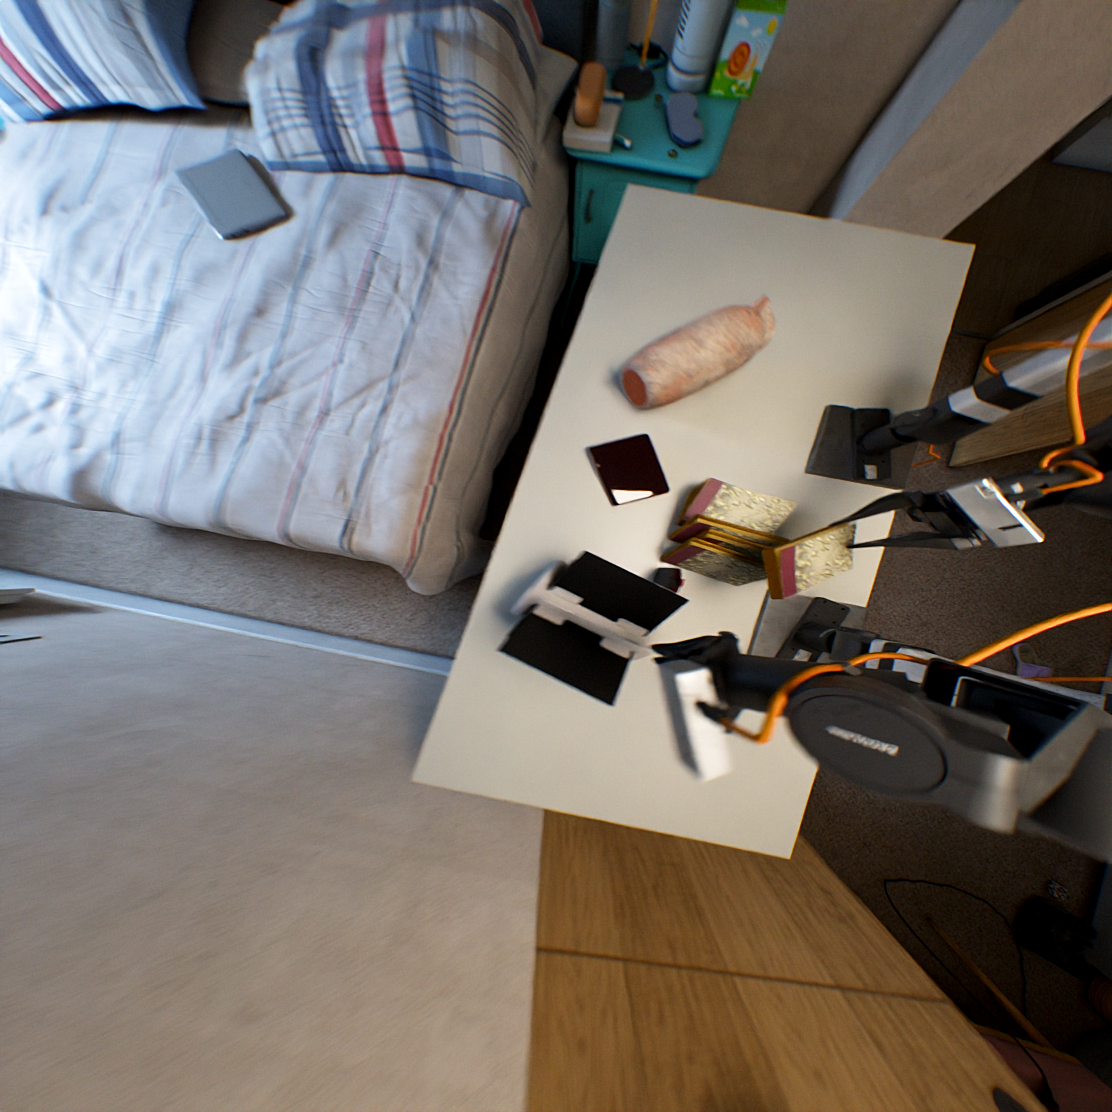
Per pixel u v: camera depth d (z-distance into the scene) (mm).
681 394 535
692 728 184
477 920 439
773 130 914
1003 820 106
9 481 797
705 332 470
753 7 656
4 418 790
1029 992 1290
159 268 806
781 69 808
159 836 465
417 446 784
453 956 396
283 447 788
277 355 800
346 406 804
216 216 801
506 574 593
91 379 806
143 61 727
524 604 455
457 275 810
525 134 743
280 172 825
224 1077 282
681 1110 403
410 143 750
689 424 607
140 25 695
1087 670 1356
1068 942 1254
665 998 508
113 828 464
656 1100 409
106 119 833
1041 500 297
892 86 801
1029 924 1268
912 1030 504
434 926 422
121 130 831
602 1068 430
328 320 804
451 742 578
